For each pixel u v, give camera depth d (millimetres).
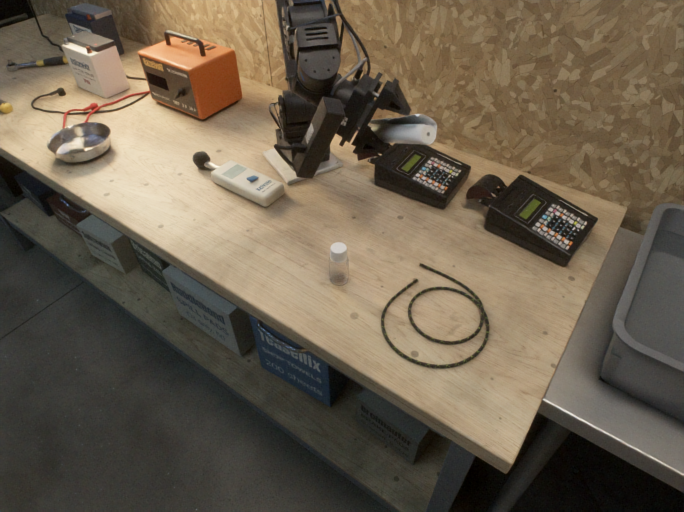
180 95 1229
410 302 805
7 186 2272
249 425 1592
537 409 670
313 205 1006
